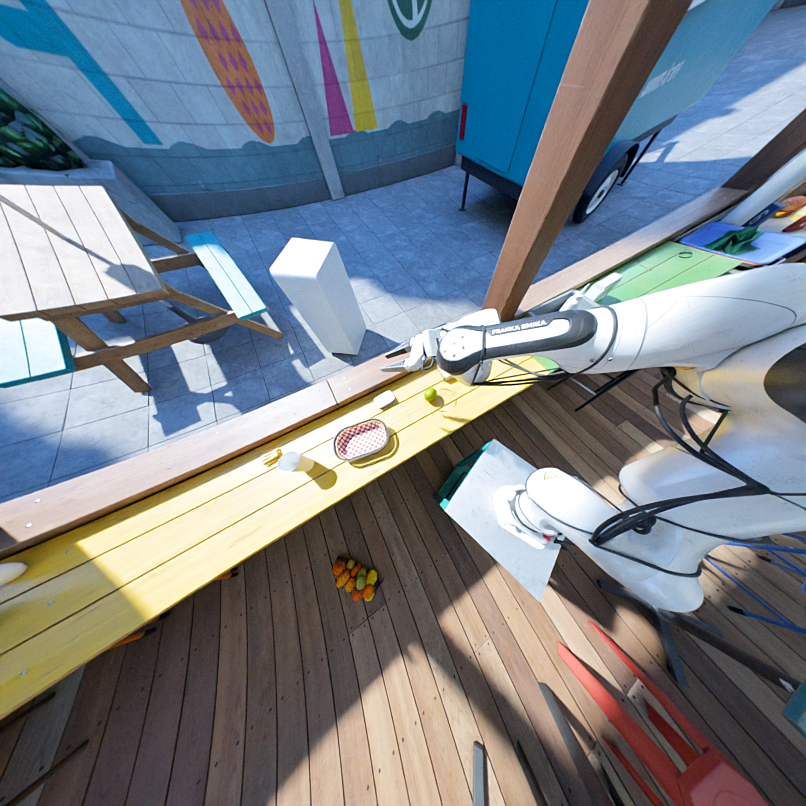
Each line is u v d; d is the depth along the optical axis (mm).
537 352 290
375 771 1043
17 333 1646
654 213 3279
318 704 1117
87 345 1616
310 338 2295
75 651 552
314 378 2043
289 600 1279
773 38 5579
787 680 910
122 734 1137
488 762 1049
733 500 249
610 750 1074
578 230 3217
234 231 3277
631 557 305
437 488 1548
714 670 1188
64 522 621
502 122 2523
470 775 1037
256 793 1044
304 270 1387
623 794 1039
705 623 1228
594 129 496
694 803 769
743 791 784
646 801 1038
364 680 1139
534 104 2274
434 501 1507
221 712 1130
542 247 698
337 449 707
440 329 442
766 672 940
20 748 1158
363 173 3803
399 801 1018
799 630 1146
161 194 3113
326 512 1484
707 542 270
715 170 3638
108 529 652
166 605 571
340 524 1455
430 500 1510
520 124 2399
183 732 1119
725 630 1249
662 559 292
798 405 208
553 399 1896
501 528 648
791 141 1256
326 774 1047
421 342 518
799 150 1286
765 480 239
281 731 1094
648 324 250
